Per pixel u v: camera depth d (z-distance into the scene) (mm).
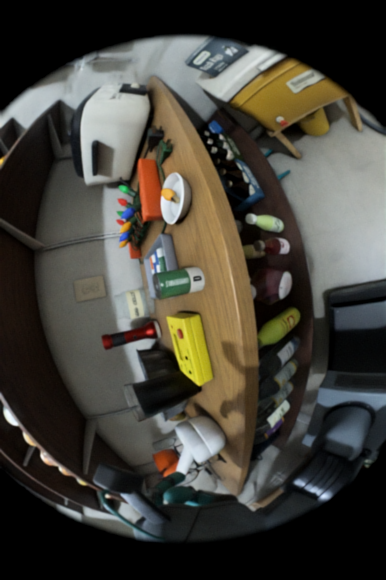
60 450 120
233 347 157
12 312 211
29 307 310
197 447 168
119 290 547
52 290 420
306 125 232
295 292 471
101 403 452
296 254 438
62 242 435
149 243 387
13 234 212
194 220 178
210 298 183
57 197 416
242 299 147
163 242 235
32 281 352
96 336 491
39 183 306
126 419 486
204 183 142
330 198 432
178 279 169
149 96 195
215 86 146
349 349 335
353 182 255
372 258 303
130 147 289
